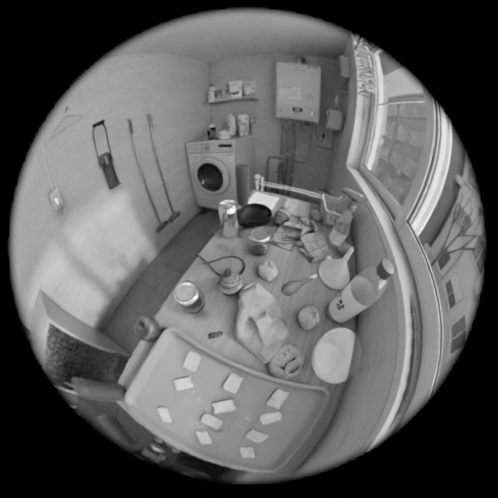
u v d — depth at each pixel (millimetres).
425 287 143
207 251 499
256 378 240
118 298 1060
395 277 225
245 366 264
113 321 931
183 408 171
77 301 591
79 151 375
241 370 248
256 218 614
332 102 887
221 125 1557
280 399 197
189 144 1285
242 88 1093
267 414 171
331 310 314
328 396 173
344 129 822
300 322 311
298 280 420
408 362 84
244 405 193
